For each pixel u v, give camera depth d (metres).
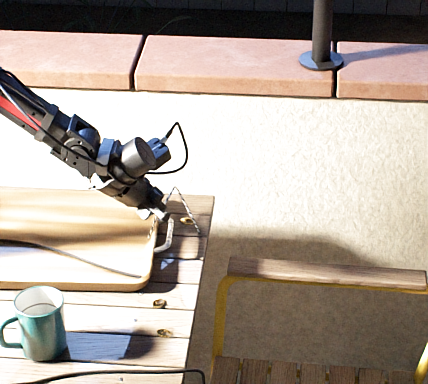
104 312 1.921
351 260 2.400
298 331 2.518
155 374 1.785
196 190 2.342
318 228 2.364
